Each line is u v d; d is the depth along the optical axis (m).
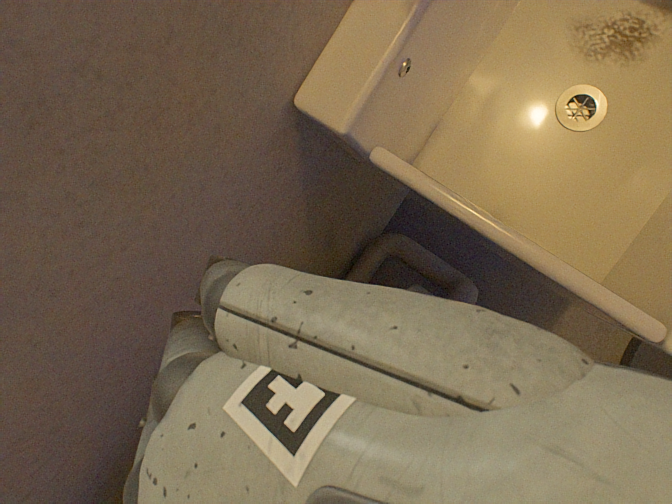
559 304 0.865
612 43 0.484
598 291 0.309
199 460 0.071
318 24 0.271
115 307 0.265
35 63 0.144
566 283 0.315
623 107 0.481
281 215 0.404
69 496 0.372
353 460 0.060
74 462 0.342
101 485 0.421
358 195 0.599
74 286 0.223
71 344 0.250
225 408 0.072
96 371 0.290
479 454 0.054
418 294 0.075
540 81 0.502
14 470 0.277
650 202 0.473
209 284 0.094
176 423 0.077
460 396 0.059
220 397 0.074
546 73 0.501
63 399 0.276
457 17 0.342
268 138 0.301
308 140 0.358
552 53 0.500
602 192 0.485
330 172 0.448
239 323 0.077
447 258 0.919
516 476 0.051
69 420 0.298
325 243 0.600
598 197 0.486
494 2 0.412
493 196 0.512
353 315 0.070
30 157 0.162
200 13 0.189
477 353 0.061
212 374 0.079
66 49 0.150
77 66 0.157
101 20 0.154
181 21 0.183
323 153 0.402
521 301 0.882
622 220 0.479
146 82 0.186
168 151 0.223
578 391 0.056
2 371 0.216
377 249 0.801
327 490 0.059
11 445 0.258
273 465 0.064
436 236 0.925
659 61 0.474
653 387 0.056
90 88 0.166
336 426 0.064
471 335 0.064
